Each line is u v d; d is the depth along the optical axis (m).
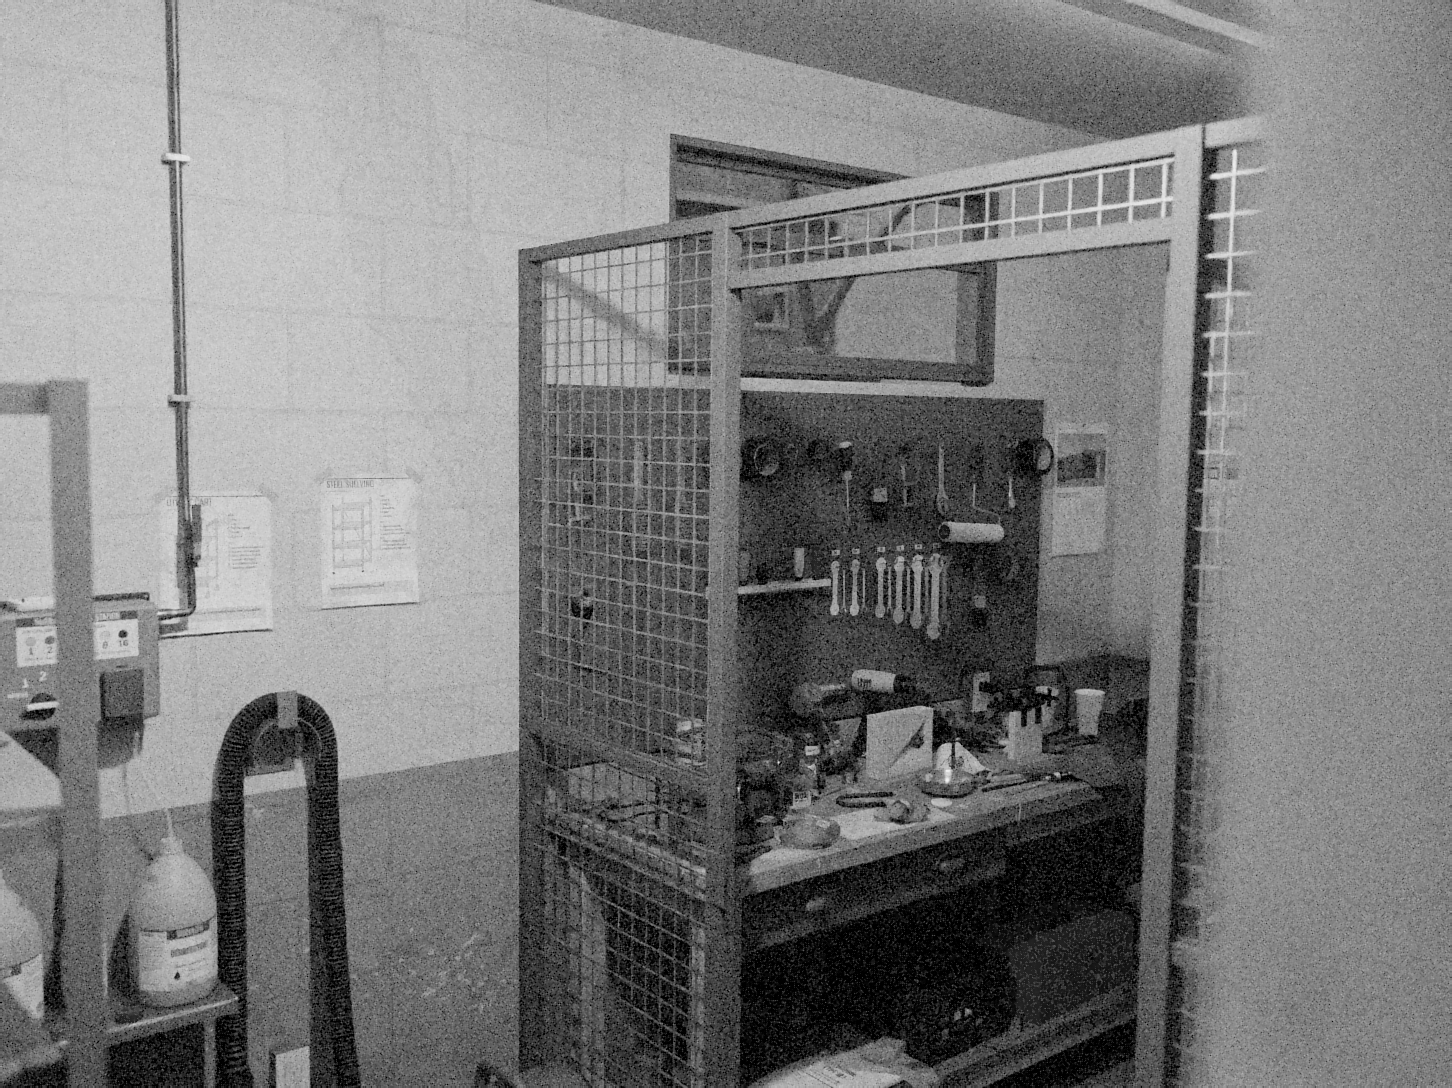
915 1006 3.495
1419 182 0.210
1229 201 4.154
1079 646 4.457
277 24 2.653
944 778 3.425
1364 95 0.213
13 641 2.342
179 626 2.613
